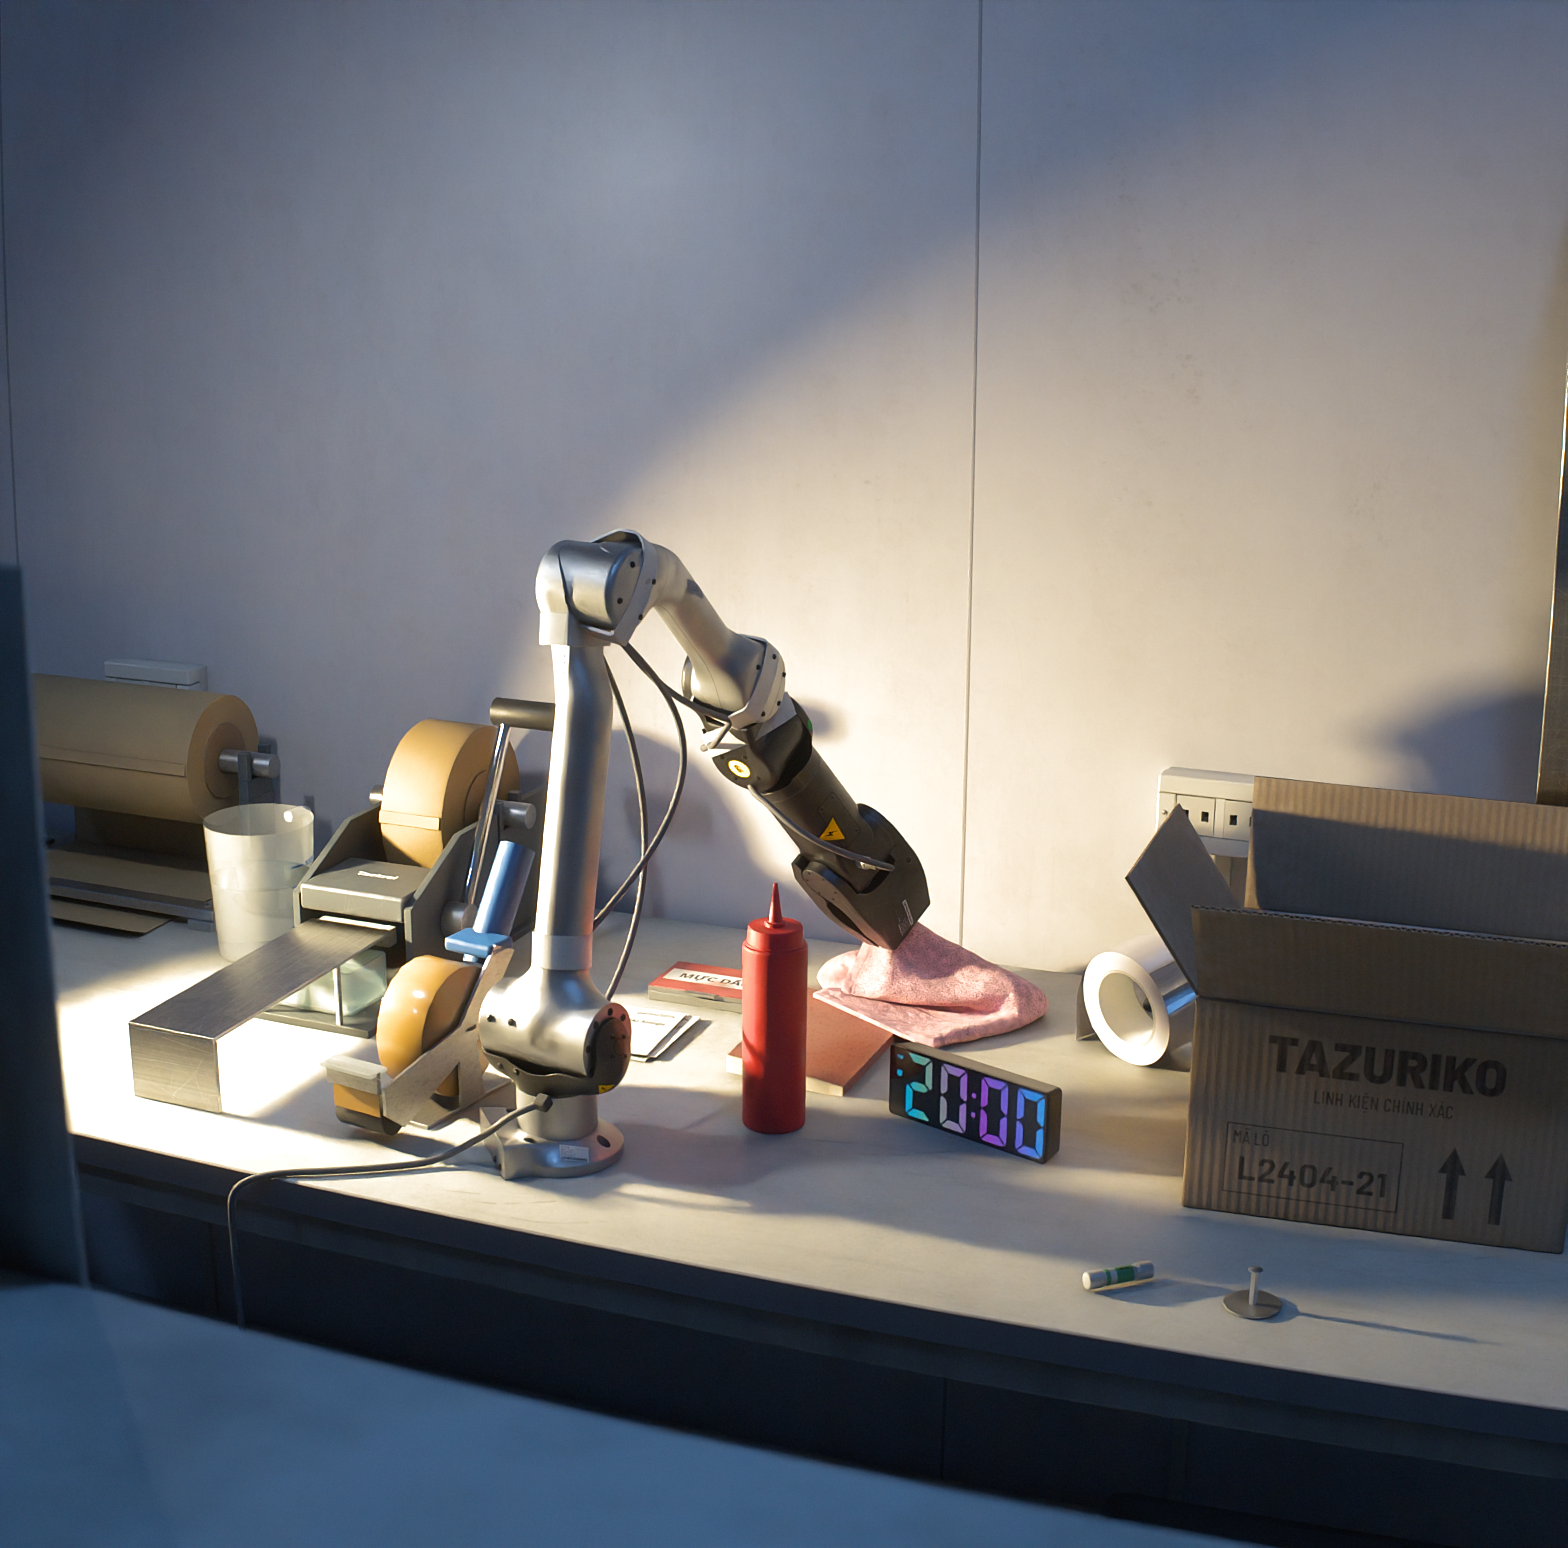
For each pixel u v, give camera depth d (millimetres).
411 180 2407
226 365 2541
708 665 2007
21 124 2568
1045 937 2353
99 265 2573
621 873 2511
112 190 2544
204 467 2583
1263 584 2189
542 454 2427
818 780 2110
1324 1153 1786
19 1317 623
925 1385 2528
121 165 2532
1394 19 2019
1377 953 1688
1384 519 2133
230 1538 526
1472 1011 1710
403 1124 1936
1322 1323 1651
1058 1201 1848
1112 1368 1639
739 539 2371
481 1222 1807
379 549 2525
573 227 2355
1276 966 1735
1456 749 2158
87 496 2651
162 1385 593
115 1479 548
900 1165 1913
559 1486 554
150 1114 1983
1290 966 1730
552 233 2364
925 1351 1715
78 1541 521
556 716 1871
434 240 2414
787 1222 1812
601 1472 560
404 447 2484
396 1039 1968
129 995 2251
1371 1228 1788
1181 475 2193
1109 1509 2164
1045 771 2312
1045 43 2139
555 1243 1785
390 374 2470
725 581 2387
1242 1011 1781
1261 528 2177
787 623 2373
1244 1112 1800
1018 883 2350
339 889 2254
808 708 2387
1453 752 2160
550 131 2338
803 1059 1967
